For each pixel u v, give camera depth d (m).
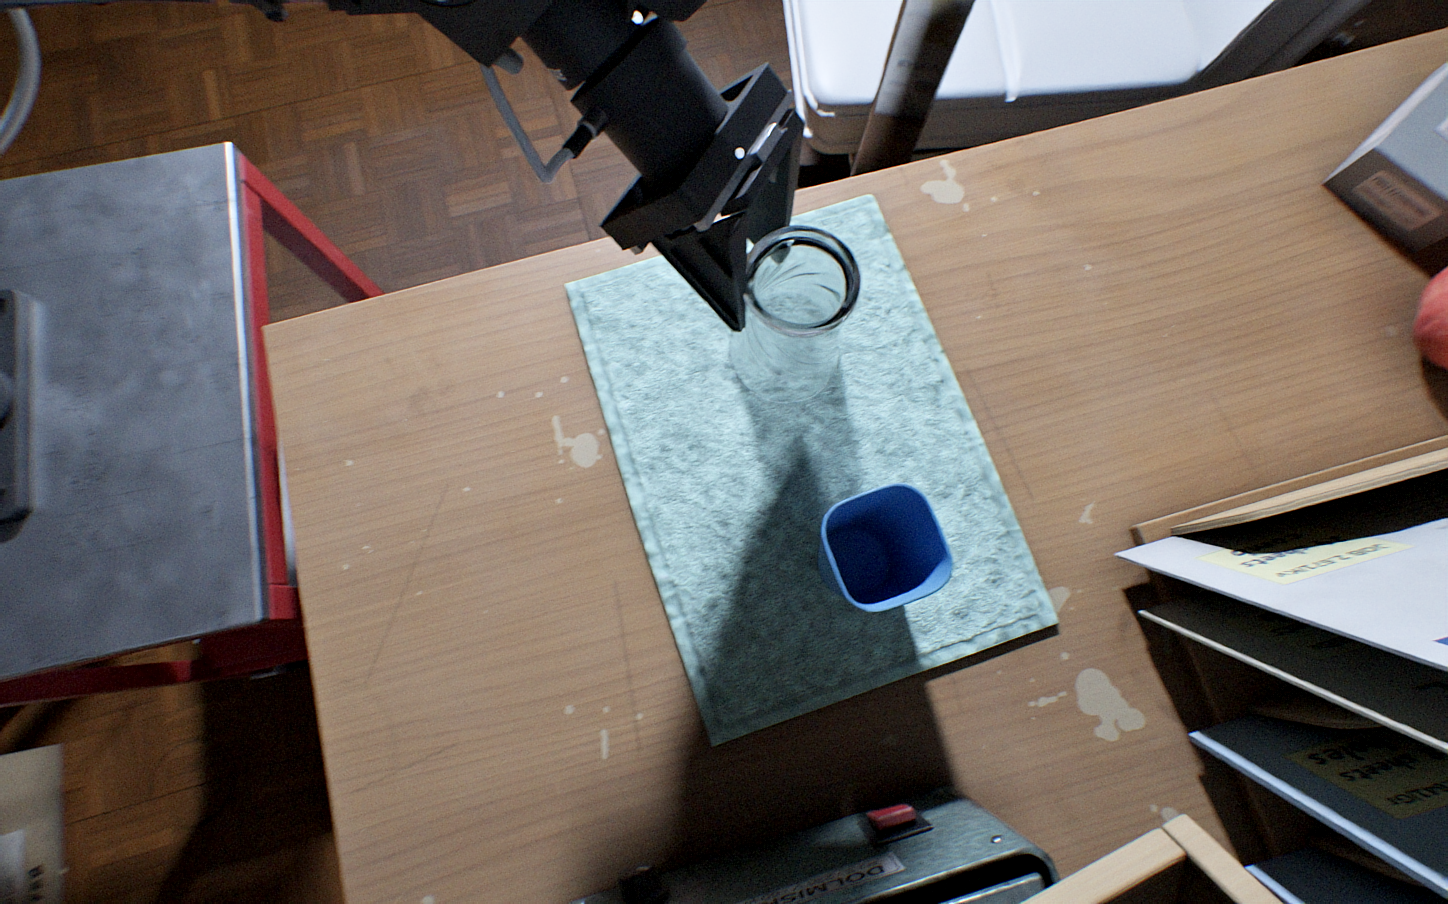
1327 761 0.389
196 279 0.558
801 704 0.456
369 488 0.493
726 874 0.392
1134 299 0.527
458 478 0.495
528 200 1.356
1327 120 0.563
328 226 1.344
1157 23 0.876
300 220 0.683
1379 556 0.372
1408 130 0.509
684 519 0.484
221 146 0.586
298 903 1.076
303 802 1.109
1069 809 0.445
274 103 1.408
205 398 0.535
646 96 0.319
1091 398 0.509
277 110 1.405
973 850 0.330
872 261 0.529
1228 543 0.437
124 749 1.127
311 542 0.485
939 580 0.382
